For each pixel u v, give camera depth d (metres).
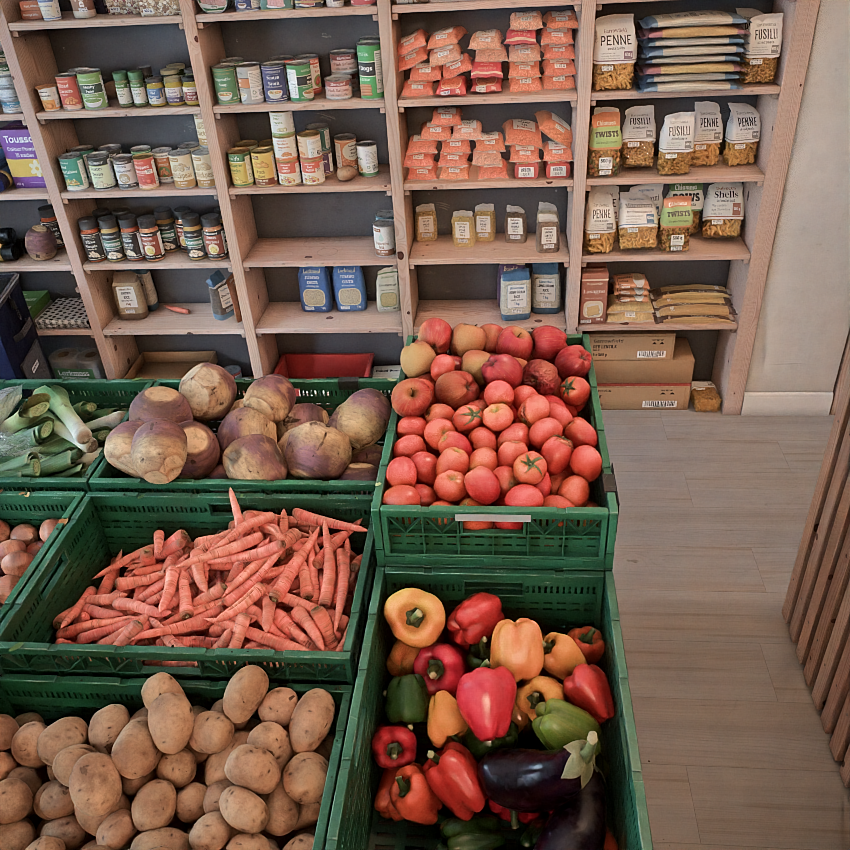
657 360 2.979
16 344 2.816
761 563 2.412
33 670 1.369
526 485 1.358
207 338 3.303
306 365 3.310
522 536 1.374
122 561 1.642
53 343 3.376
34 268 2.936
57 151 2.753
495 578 1.394
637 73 2.511
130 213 2.930
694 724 1.983
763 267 2.711
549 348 1.678
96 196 2.764
